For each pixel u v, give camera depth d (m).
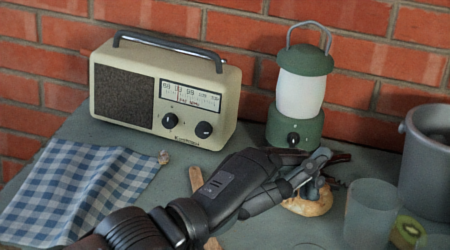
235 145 1.244
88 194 1.046
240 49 1.262
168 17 1.263
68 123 1.253
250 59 1.263
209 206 0.834
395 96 1.227
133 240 0.775
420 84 1.207
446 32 1.152
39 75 1.396
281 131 1.167
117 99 1.216
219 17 1.239
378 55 1.199
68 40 1.338
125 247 0.772
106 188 1.073
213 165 1.185
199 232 0.816
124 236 0.780
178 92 1.167
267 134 1.199
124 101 1.213
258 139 1.268
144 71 1.174
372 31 1.182
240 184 0.840
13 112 1.454
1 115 1.466
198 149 1.222
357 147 1.277
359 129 1.275
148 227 0.795
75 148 1.181
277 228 1.061
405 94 1.221
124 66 1.183
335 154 1.250
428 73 1.192
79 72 1.367
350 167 1.220
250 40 1.245
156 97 1.189
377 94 1.237
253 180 0.842
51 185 1.088
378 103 1.242
